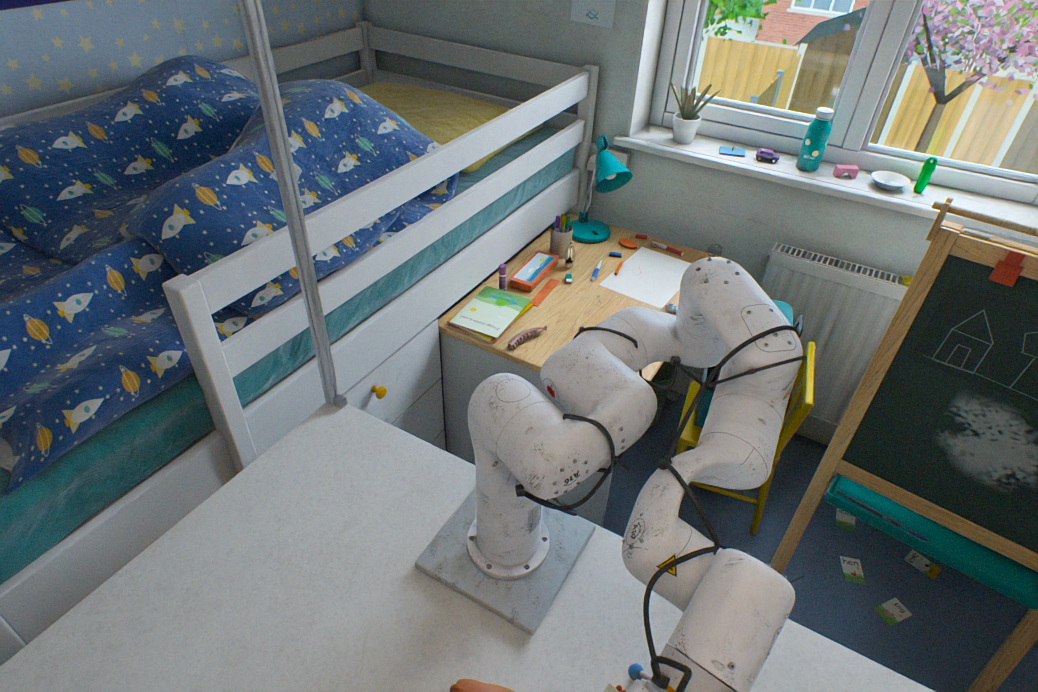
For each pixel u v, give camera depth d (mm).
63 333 1076
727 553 587
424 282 1655
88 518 1084
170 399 1124
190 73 1601
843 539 2071
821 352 2121
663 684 545
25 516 965
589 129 2173
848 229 1966
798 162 1989
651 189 2230
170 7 1851
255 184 1298
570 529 1003
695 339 848
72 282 1093
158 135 1527
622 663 859
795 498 2193
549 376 827
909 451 1590
